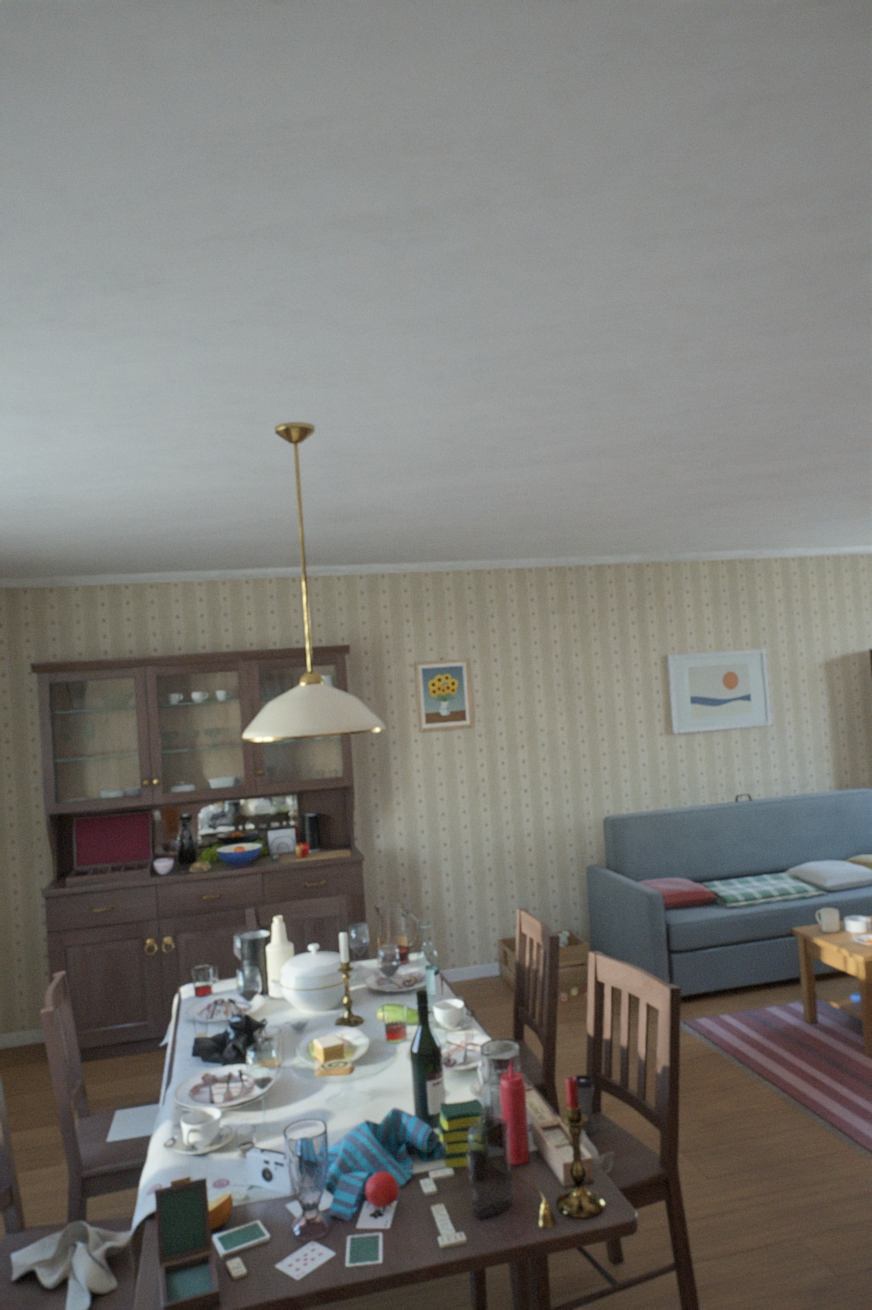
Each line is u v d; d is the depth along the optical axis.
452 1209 1.761
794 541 5.723
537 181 1.365
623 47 1.085
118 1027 4.619
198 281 1.613
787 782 6.038
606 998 2.748
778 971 4.940
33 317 1.713
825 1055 4.073
